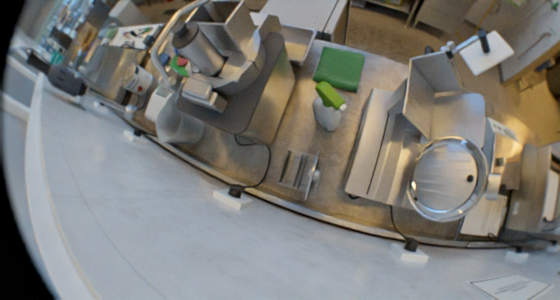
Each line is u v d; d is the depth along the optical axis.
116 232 0.112
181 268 0.133
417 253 0.370
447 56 0.415
